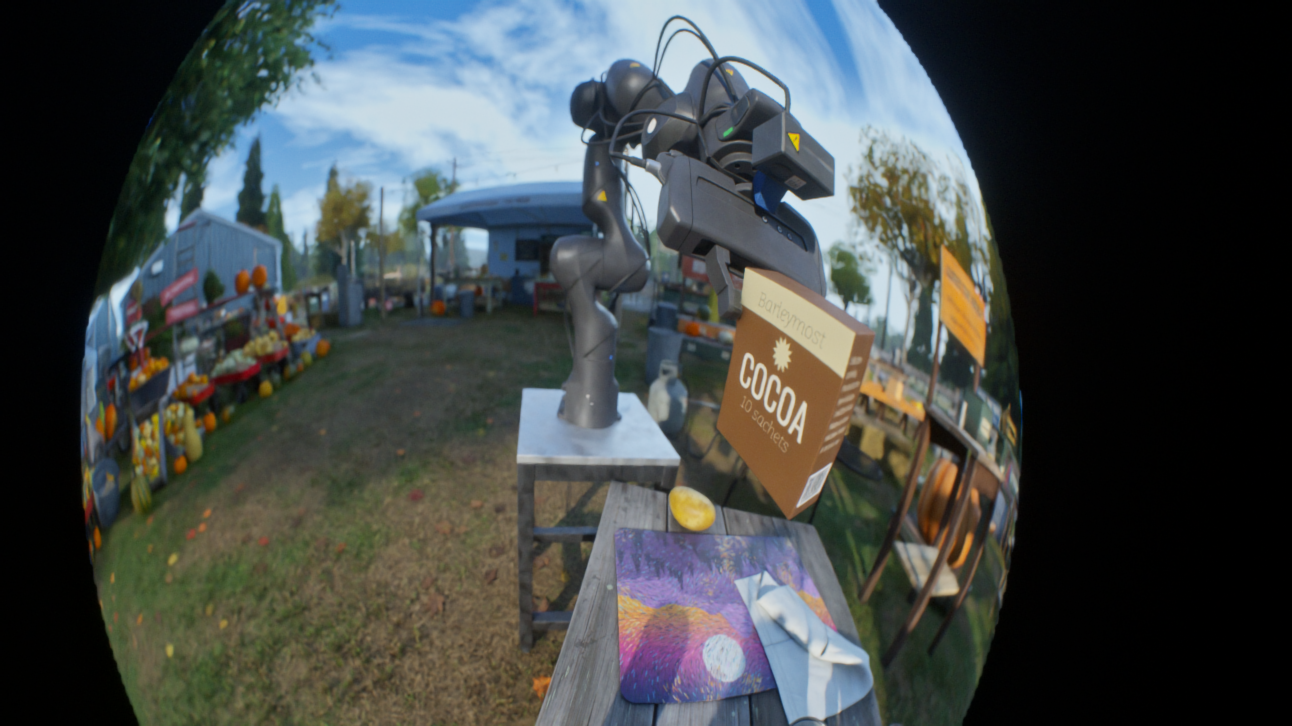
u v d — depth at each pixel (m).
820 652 0.274
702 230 0.209
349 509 1.367
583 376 0.774
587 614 0.397
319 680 0.655
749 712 0.262
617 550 0.497
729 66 0.212
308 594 0.918
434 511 1.455
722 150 0.219
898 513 0.724
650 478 0.709
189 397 1.631
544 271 9.477
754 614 0.368
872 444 1.902
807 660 0.283
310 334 4.014
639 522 0.562
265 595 0.834
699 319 3.690
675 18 0.209
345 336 5.498
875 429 1.864
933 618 0.542
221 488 1.256
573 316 0.821
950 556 0.575
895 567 0.952
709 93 0.225
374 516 1.367
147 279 2.942
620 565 0.469
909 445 1.649
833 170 0.133
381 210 5.963
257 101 2.436
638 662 0.332
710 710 0.270
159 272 3.556
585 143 0.425
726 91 0.211
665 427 2.171
